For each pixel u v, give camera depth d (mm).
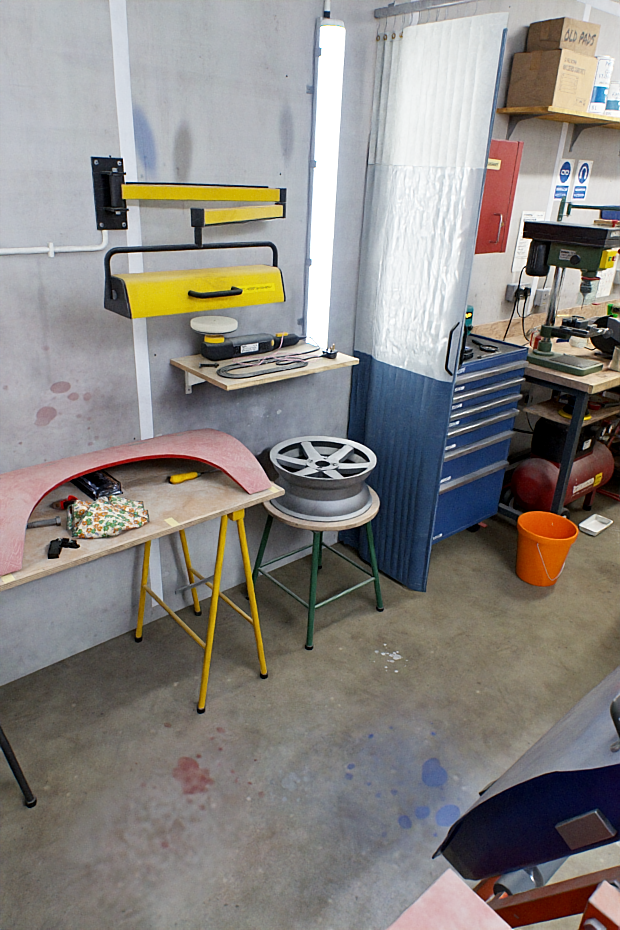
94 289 2017
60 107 1784
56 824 1830
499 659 2525
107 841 1790
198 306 1785
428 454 2612
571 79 2796
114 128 1893
